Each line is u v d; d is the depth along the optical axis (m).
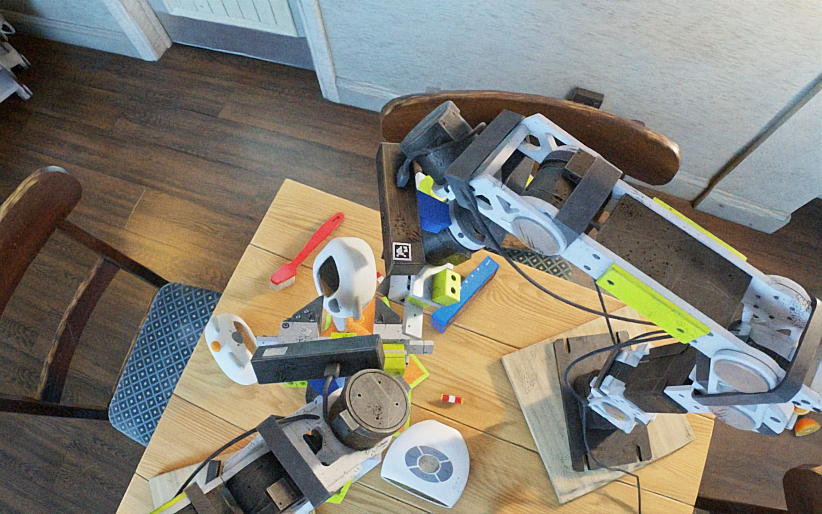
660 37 1.151
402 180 0.420
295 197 0.880
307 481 0.374
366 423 0.390
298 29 1.708
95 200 1.729
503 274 0.827
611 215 0.350
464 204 0.400
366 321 0.795
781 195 1.483
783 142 1.273
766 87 1.161
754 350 0.304
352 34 1.512
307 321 0.556
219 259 1.643
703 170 1.564
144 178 1.760
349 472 0.402
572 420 0.718
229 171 1.766
